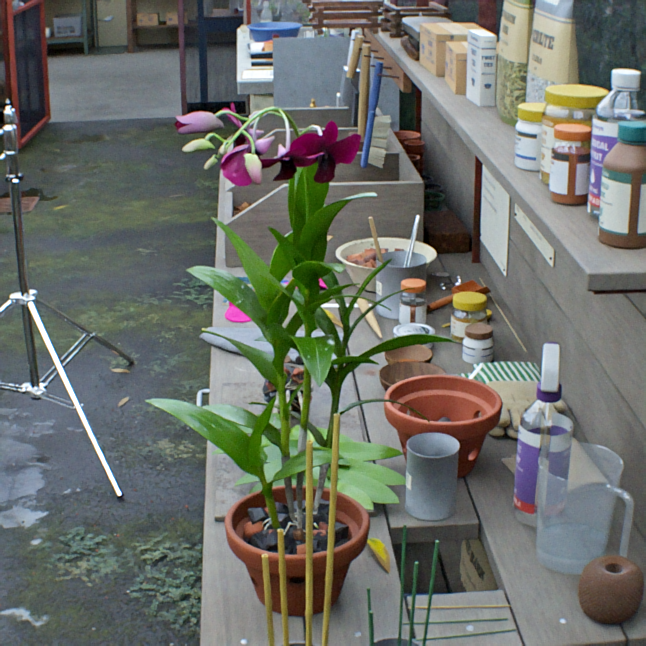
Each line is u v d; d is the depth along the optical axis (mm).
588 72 2236
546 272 2078
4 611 2827
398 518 1643
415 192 2638
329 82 4299
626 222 1269
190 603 2845
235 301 1409
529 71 1774
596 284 1213
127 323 4670
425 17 2696
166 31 12277
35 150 7626
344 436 1814
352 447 1770
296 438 1820
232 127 8148
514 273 2335
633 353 1602
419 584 2493
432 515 1631
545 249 2063
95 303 4888
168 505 3335
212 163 1013
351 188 2625
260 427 1342
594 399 1800
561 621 1399
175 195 6466
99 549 3112
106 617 2815
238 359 2179
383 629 1397
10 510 3300
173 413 1371
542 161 1533
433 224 2805
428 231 2753
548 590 1465
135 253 5510
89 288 5062
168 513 3293
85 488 3426
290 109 3444
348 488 1665
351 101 3334
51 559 3050
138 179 6826
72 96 9475
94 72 10623
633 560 1522
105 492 3405
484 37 2004
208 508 1674
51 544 3131
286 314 1428
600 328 1758
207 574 1513
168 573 3005
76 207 6285
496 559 1538
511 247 2353
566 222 1379
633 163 1247
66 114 8753
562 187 1436
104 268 5312
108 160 7296
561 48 1647
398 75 2637
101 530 3204
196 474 3508
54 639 2724
